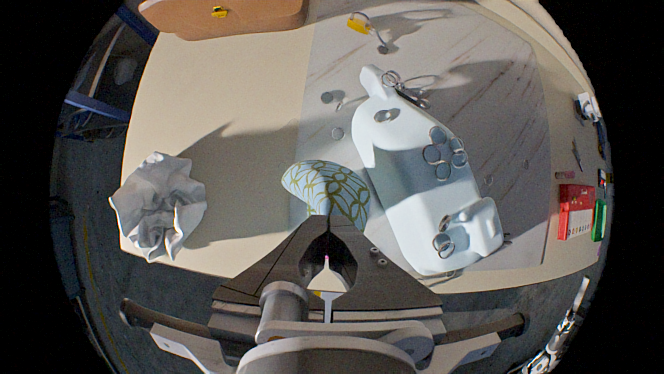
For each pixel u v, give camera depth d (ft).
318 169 0.752
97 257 3.870
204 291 4.035
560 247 1.386
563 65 1.379
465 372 4.354
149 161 1.131
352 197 0.644
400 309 0.281
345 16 1.257
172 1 0.711
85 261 3.833
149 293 3.971
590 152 1.410
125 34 1.792
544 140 1.341
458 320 4.286
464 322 4.296
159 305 3.987
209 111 1.244
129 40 2.008
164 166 1.186
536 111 1.334
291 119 1.266
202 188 1.197
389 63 1.275
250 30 1.200
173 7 0.767
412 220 0.864
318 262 0.458
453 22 1.290
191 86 1.234
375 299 0.296
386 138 0.846
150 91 1.217
